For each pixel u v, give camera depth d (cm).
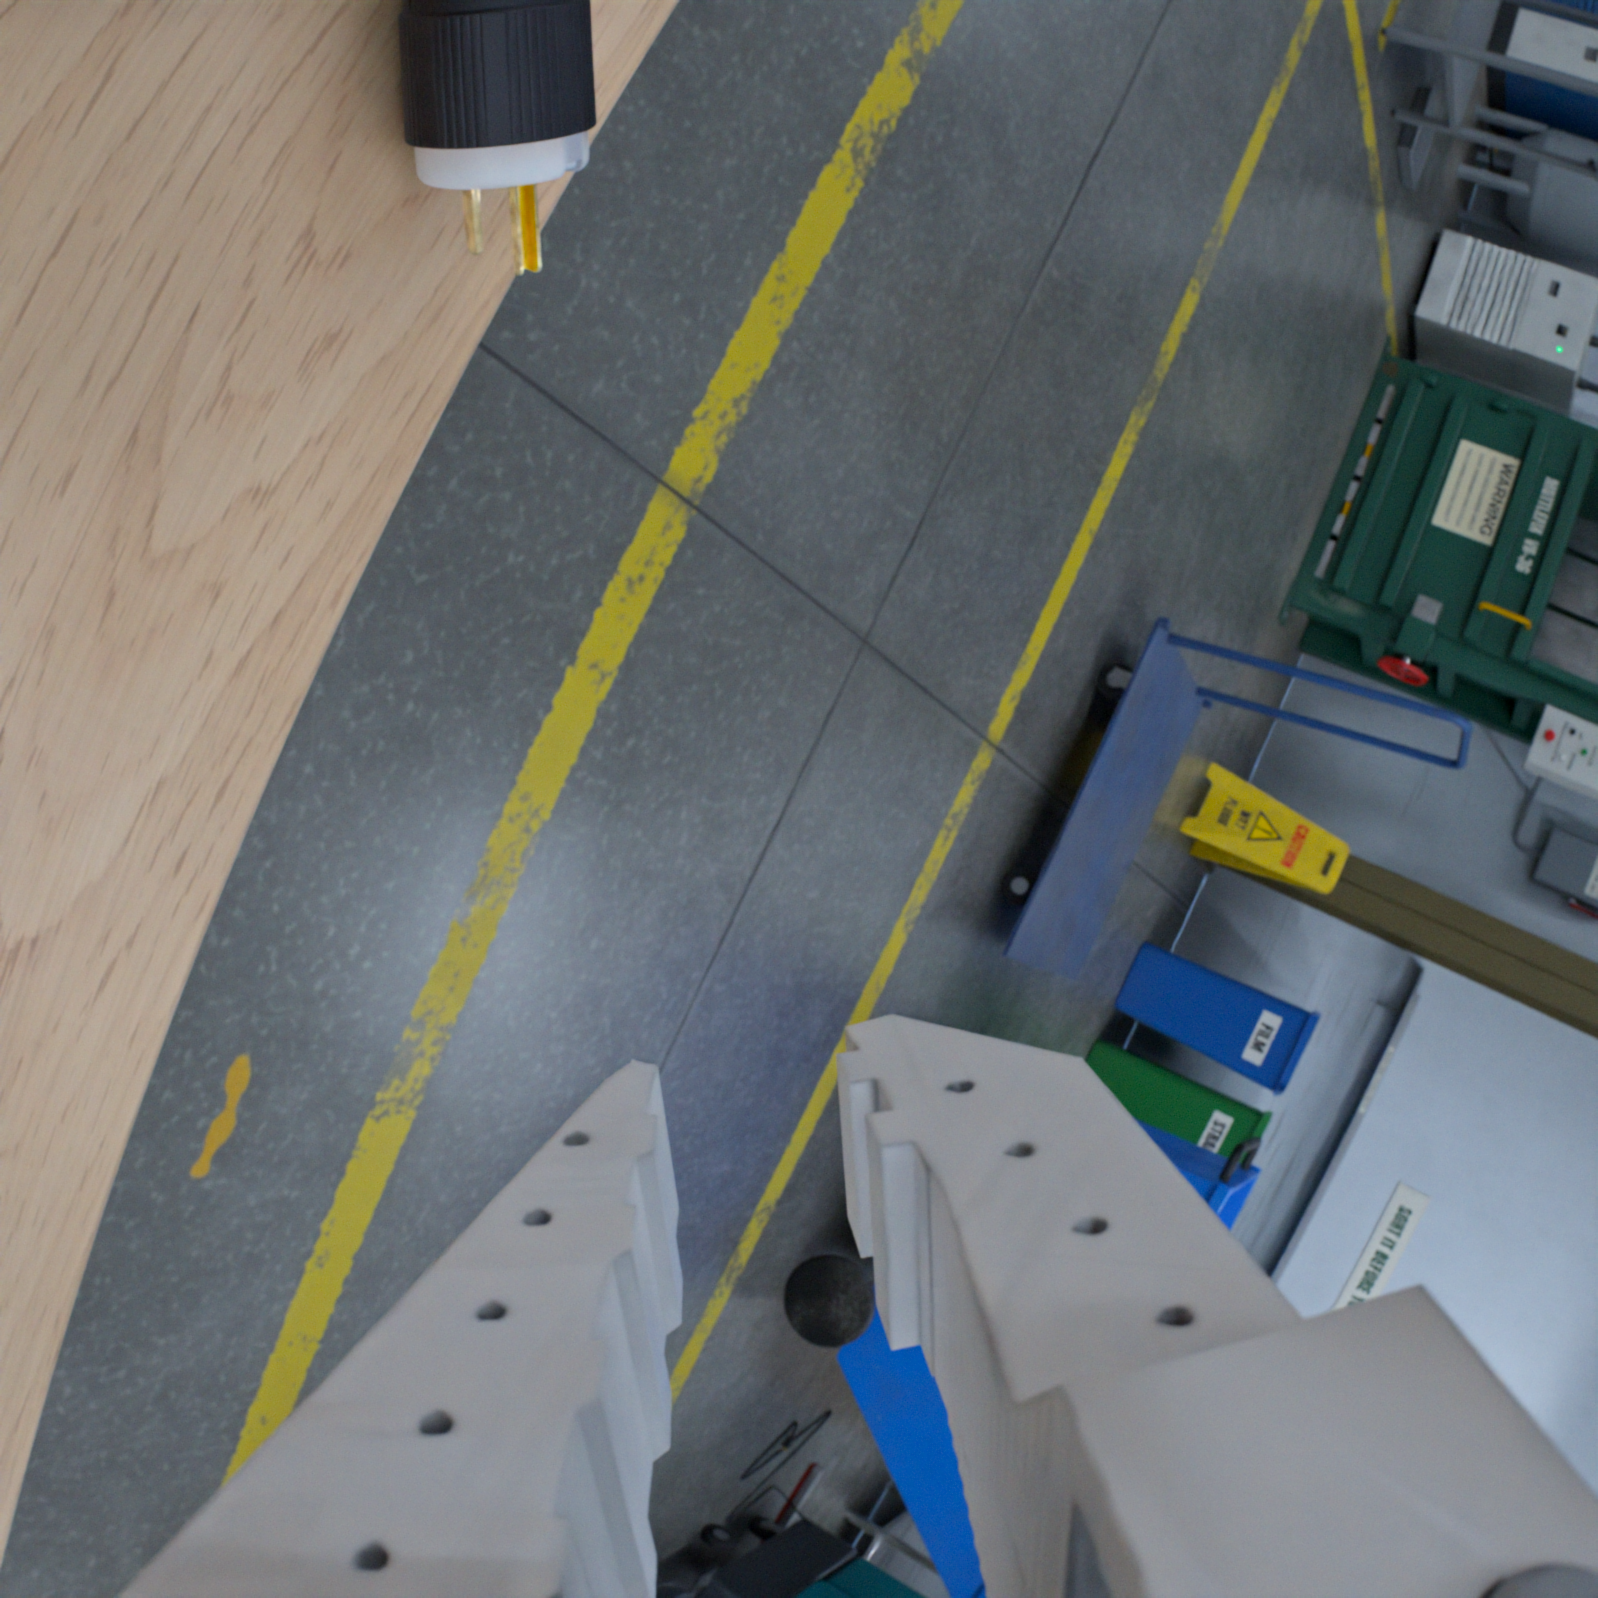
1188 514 373.6
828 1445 468.3
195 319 23.8
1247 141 306.7
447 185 24.7
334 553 29.3
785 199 176.7
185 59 20.8
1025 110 216.7
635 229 156.6
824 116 175.2
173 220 22.4
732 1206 301.1
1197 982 521.8
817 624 230.4
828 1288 346.6
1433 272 529.0
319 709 148.2
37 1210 28.7
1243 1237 555.9
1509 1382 493.2
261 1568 5.5
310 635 29.7
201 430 25.0
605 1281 7.8
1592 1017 463.4
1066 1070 9.6
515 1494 6.0
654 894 222.3
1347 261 423.1
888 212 197.4
